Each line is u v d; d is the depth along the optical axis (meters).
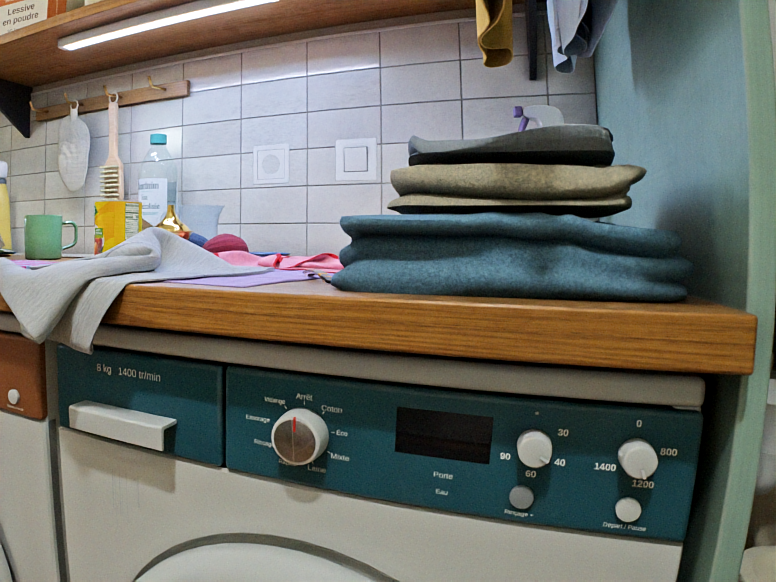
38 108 1.395
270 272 0.634
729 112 0.299
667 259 0.331
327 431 0.433
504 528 0.374
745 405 0.278
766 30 0.264
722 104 0.310
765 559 0.523
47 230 1.061
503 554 0.374
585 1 0.383
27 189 1.440
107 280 0.487
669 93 0.426
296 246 1.075
